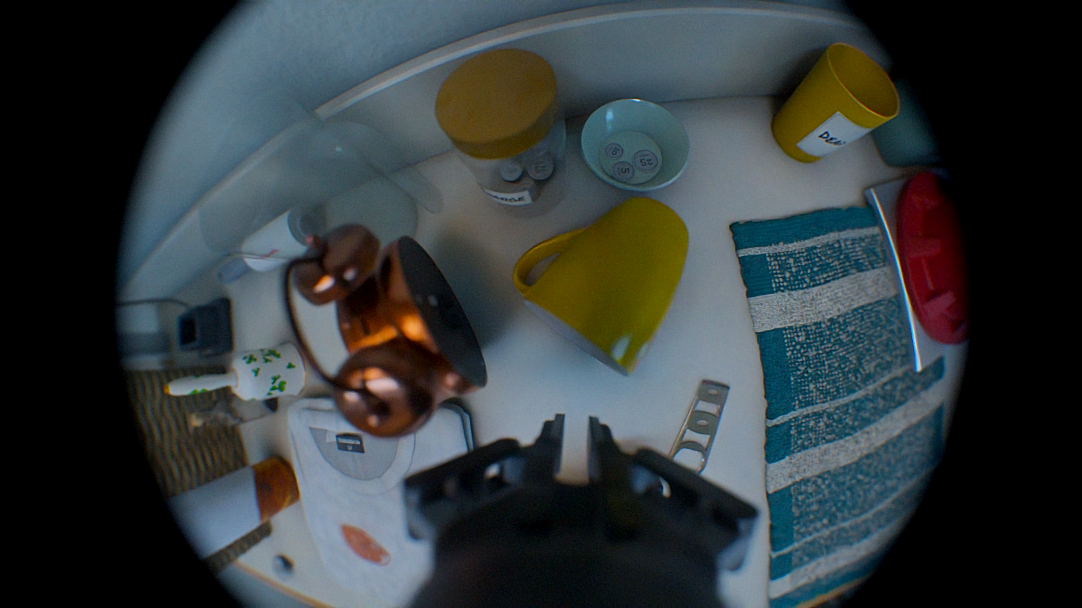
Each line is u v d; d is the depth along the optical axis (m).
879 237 0.177
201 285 0.315
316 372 0.074
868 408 0.172
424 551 0.199
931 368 0.158
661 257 0.142
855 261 0.183
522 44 0.146
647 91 0.204
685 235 0.157
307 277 0.099
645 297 0.136
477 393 0.231
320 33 0.109
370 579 0.207
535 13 0.138
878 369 0.171
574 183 0.230
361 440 0.211
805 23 0.117
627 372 0.143
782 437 0.185
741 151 0.209
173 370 0.214
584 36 0.145
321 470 0.219
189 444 0.204
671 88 0.201
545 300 0.142
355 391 0.088
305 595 0.256
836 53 0.124
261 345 0.277
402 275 0.121
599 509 0.072
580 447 0.216
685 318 0.210
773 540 0.176
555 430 0.135
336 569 0.213
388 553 0.205
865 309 0.179
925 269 0.150
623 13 0.130
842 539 0.163
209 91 0.104
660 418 0.208
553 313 0.136
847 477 0.169
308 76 0.135
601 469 0.089
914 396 0.163
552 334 0.225
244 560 0.282
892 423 0.166
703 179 0.214
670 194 0.217
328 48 0.122
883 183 0.182
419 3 0.114
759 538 0.185
